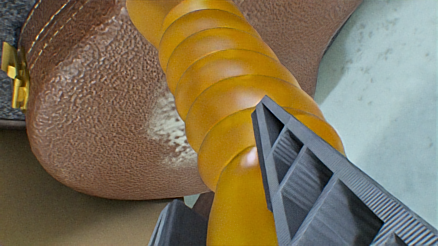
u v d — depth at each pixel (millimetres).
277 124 71
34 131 282
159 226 81
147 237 374
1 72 353
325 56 500
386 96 429
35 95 269
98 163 321
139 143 321
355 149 456
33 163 383
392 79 425
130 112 295
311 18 302
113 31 250
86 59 256
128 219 380
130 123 303
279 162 54
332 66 490
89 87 269
